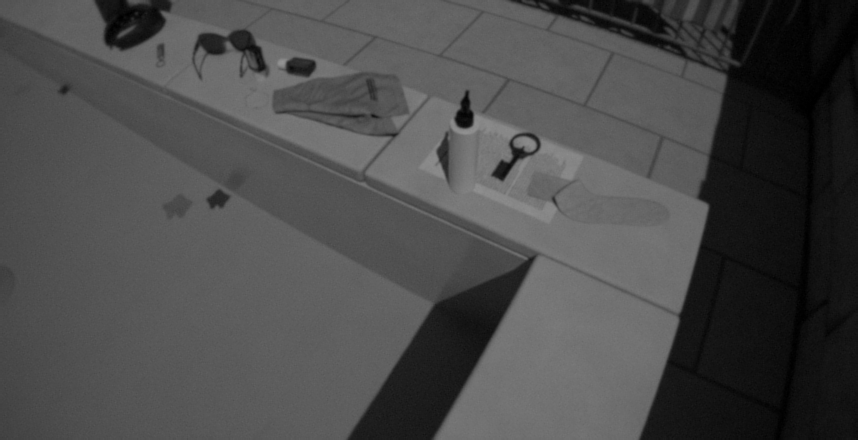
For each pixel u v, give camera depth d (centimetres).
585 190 86.6
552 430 62.9
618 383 66.4
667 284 75.6
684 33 211.4
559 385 66.7
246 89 107.0
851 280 102.1
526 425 63.5
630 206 84.9
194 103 107.5
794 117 176.8
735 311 127.8
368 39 207.2
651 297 74.5
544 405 65.1
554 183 88.2
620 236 81.4
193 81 110.0
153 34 123.6
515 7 221.6
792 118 176.4
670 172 159.1
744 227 144.9
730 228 144.8
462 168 82.1
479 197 86.9
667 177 157.8
